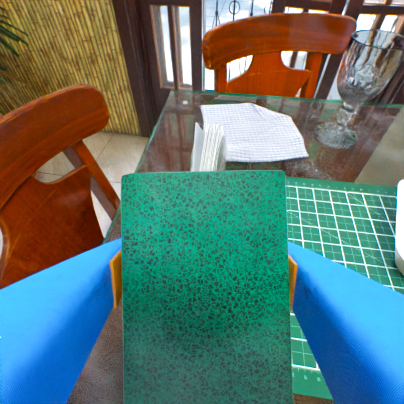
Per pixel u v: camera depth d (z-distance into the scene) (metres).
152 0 1.287
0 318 0.064
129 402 0.103
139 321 0.104
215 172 0.107
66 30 1.373
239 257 0.105
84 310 0.080
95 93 0.475
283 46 0.749
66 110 0.457
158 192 0.106
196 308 0.104
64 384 0.069
